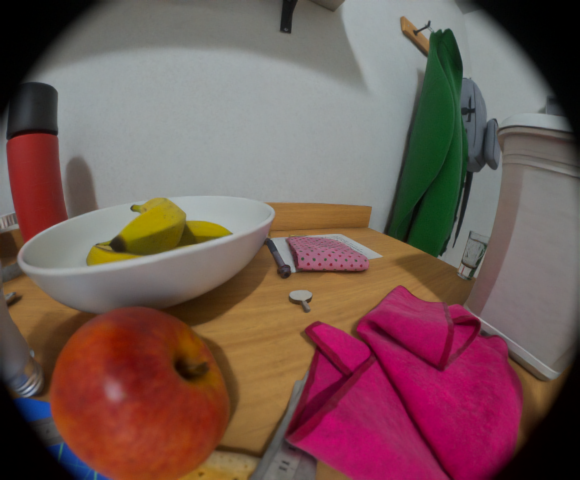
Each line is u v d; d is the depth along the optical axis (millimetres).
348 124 349
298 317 146
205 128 258
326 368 97
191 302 150
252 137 295
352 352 101
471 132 385
